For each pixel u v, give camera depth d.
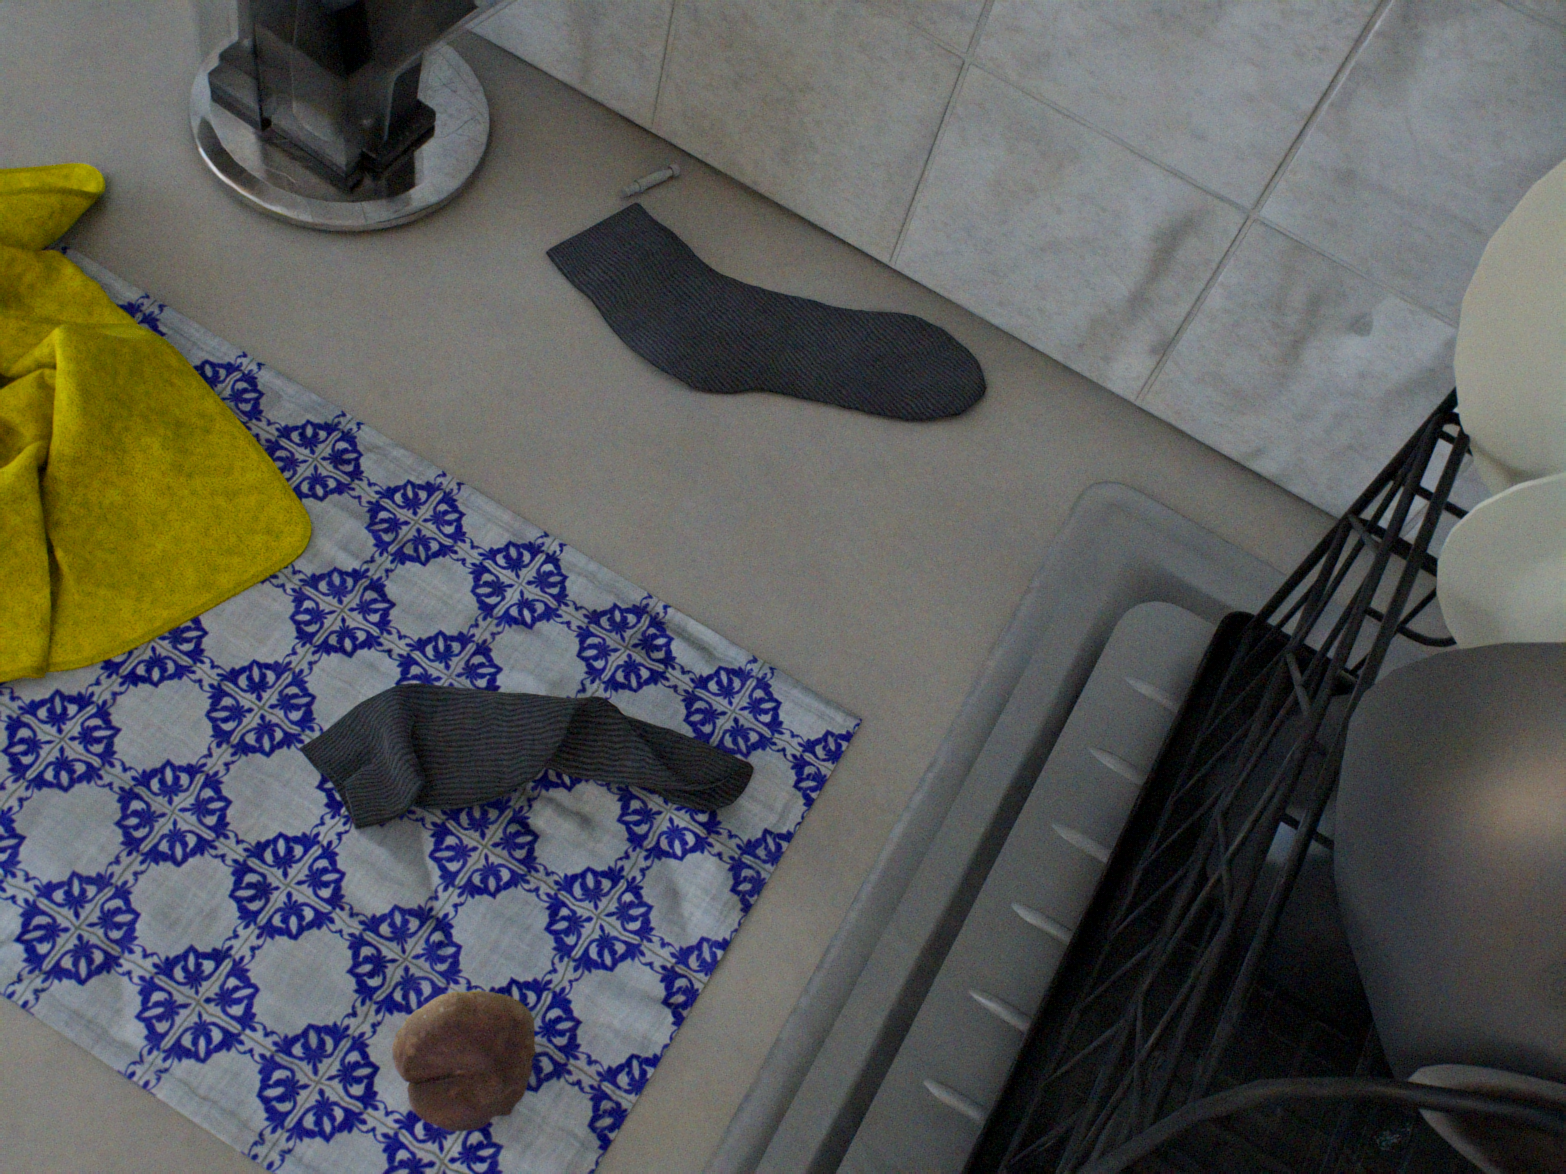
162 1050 0.674
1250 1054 0.724
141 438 0.786
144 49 0.923
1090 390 0.930
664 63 0.917
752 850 0.761
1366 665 0.562
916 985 0.746
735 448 0.867
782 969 0.738
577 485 0.839
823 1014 0.728
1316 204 0.779
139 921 0.697
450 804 0.737
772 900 0.753
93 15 0.928
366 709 0.745
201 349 0.836
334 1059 0.684
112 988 0.682
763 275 0.926
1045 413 0.916
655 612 0.811
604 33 0.921
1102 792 0.814
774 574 0.835
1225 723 0.840
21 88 0.895
